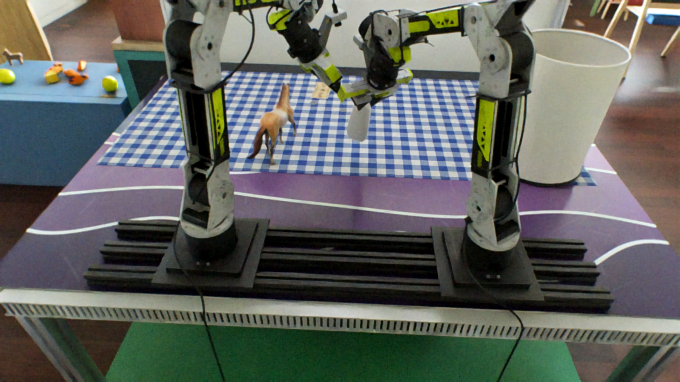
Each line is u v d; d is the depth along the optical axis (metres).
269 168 1.129
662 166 2.565
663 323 0.792
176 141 1.218
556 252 0.904
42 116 2.009
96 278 0.807
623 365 0.996
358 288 0.797
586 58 1.092
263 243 0.871
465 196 1.061
